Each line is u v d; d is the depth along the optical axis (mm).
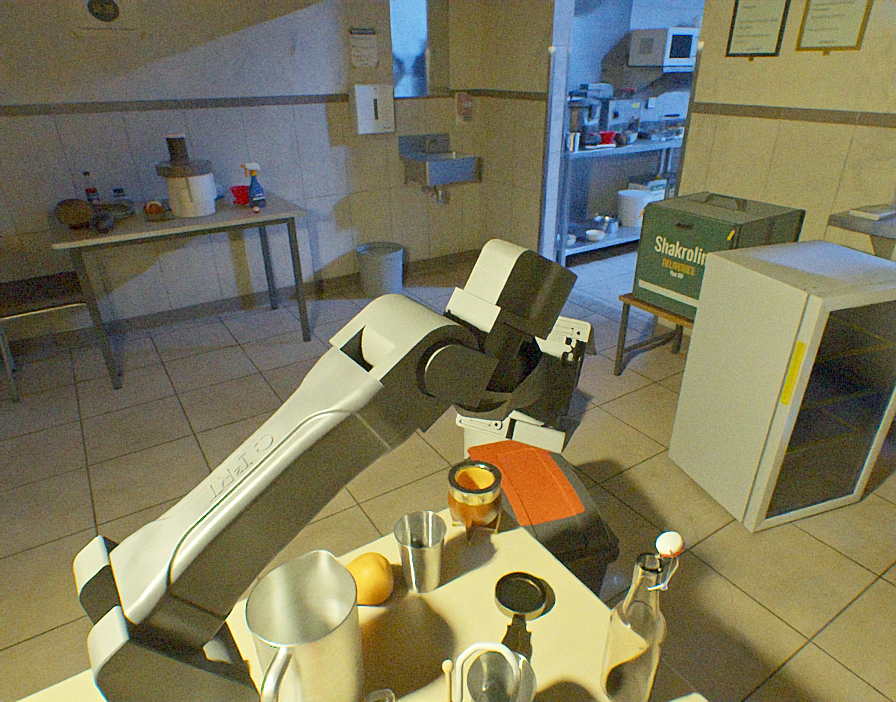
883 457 2329
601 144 4102
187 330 3458
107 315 3310
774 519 1950
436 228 4303
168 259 3374
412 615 797
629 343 3276
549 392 498
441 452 2372
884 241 2154
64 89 2827
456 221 4377
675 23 4827
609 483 2194
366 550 904
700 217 2321
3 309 2561
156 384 2881
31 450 2394
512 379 404
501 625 783
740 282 1820
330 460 345
